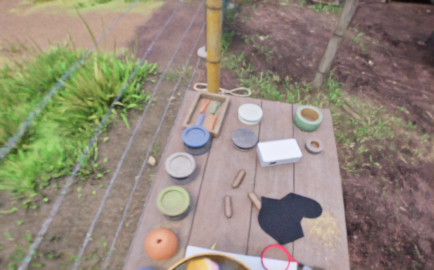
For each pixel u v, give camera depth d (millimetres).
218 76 1800
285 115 955
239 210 716
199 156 832
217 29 1481
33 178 1640
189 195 744
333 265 615
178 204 665
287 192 753
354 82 2350
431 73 2501
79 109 2075
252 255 636
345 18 1681
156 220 693
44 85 2127
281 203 717
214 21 1433
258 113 923
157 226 682
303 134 897
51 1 3695
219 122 880
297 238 650
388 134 1932
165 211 645
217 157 830
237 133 862
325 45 2770
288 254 623
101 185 1633
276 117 947
